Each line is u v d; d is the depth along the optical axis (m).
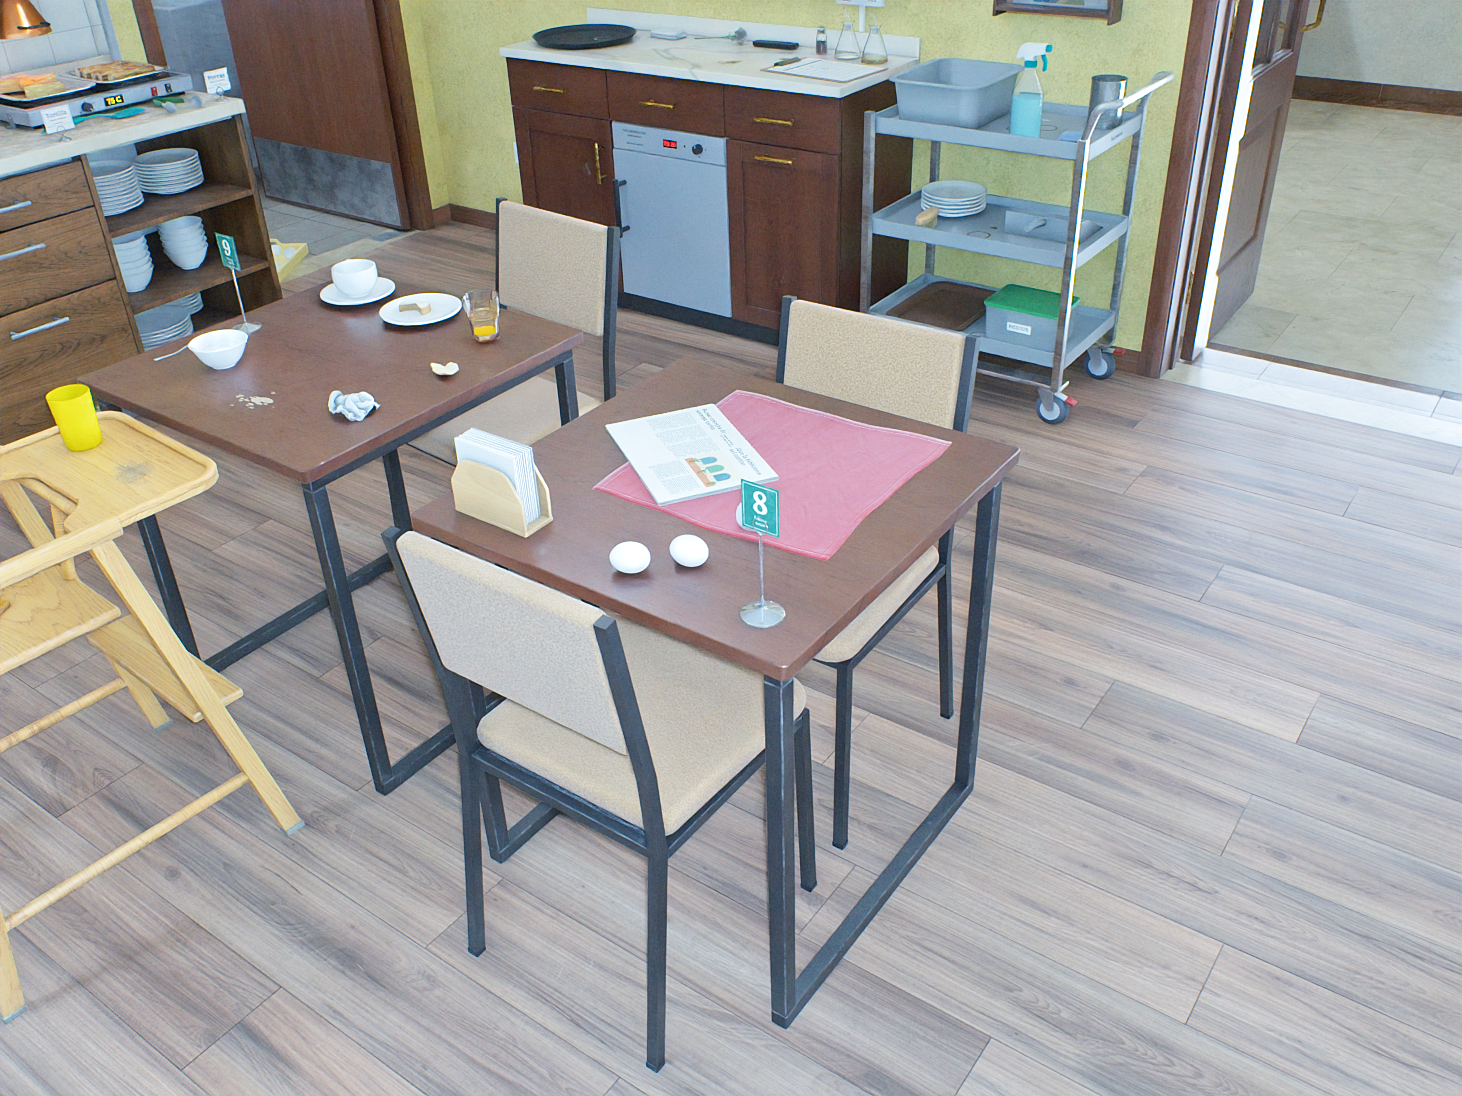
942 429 2.116
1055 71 3.751
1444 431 3.628
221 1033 2.027
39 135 3.576
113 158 4.279
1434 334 4.214
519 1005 2.055
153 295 3.918
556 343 2.486
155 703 2.641
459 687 1.892
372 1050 1.991
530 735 1.927
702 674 2.040
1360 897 2.185
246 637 2.905
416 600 1.763
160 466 2.145
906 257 4.311
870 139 3.640
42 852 2.385
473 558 1.635
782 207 3.976
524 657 1.662
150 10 4.267
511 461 1.815
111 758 2.609
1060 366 3.606
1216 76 3.568
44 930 2.222
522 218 2.931
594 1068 1.951
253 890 2.287
